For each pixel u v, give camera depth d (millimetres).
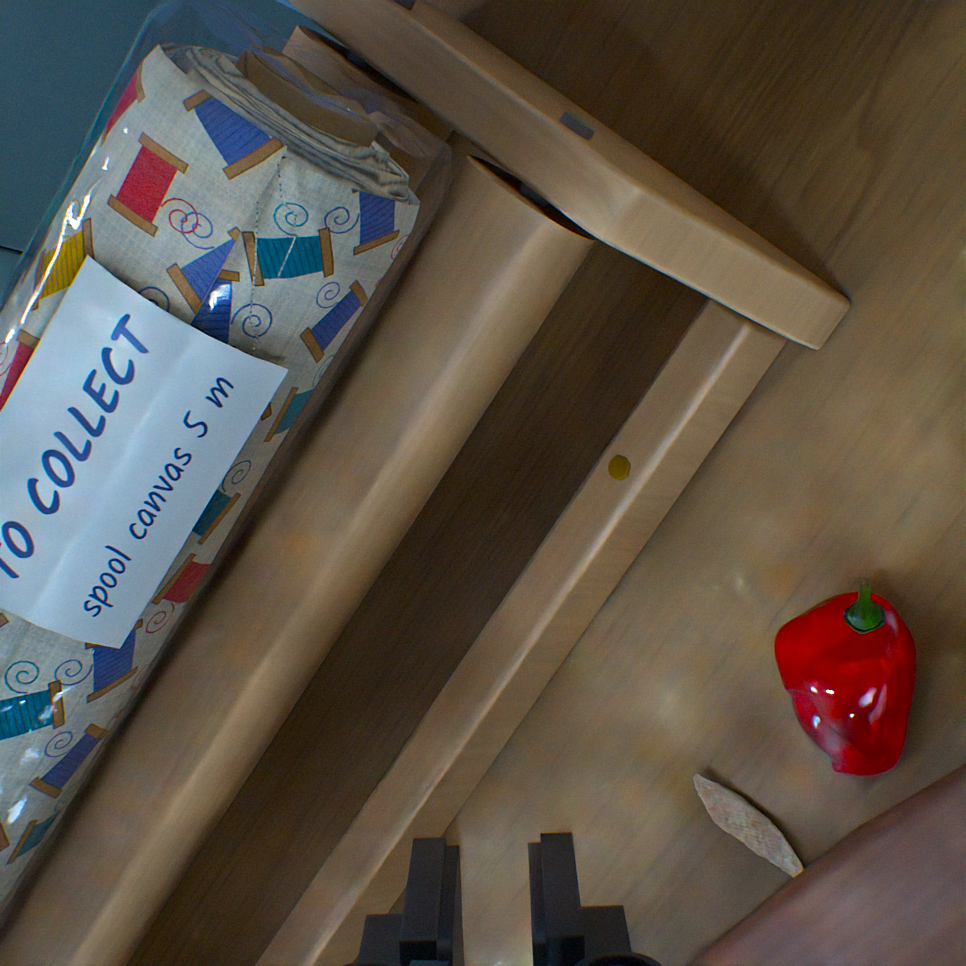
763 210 509
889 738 459
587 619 523
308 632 467
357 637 582
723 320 480
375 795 534
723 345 479
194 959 611
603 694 525
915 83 485
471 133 445
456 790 536
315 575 459
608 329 536
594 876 521
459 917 249
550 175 429
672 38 533
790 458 497
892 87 489
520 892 535
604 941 235
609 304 537
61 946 497
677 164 527
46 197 1178
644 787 514
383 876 539
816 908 437
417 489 457
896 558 475
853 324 489
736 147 516
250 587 463
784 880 485
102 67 1141
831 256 495
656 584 518
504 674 511
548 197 430
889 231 486
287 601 461
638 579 522
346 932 547
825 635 460
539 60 561
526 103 436
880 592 477
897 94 488
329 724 585
